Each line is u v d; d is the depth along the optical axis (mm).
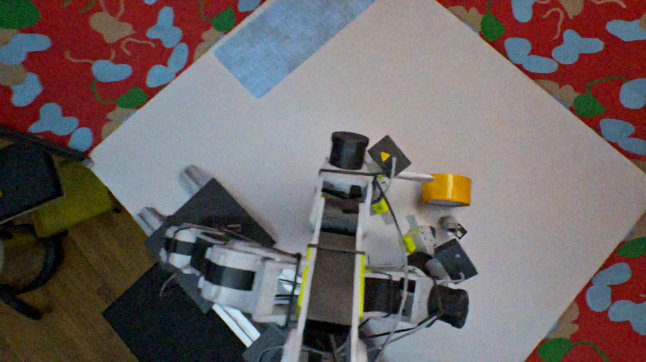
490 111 846
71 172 1595
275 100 849
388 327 747
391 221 615
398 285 498
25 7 495
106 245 1626
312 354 551
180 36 767
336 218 420
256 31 885
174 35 751
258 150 824
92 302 1576
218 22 827
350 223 417
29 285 1493
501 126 838
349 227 417
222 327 1552
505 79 862
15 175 1244
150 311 1565
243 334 706
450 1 872
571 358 647
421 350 738
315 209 426
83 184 1584
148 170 814
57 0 521
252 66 866
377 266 458
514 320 751
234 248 398
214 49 876
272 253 383
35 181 1240
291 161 819
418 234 616
